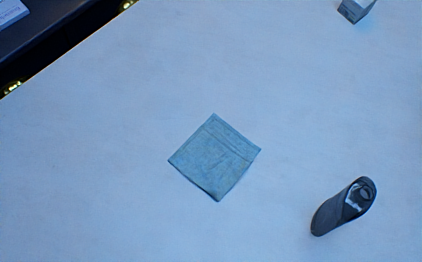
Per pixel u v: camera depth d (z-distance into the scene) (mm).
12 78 970
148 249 769
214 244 783
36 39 896
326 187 847
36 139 834
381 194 851
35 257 747
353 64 973
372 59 983
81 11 947
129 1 1100
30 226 767
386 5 1053
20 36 886
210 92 911
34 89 877
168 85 909
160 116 878
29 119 850
